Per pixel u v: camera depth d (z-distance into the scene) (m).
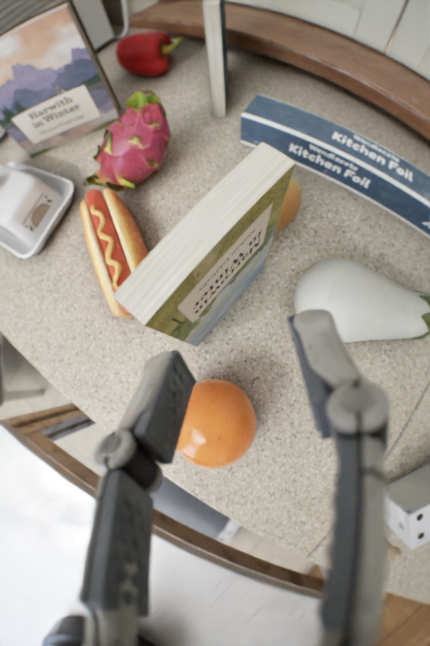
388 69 0.228
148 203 0.301
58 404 1.211
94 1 0.239
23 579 0.262
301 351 0.066
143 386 0.080
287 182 0.132
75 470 0.303
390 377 0.268
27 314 0.298
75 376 0.287
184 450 0.210
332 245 0.284
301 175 0.294
